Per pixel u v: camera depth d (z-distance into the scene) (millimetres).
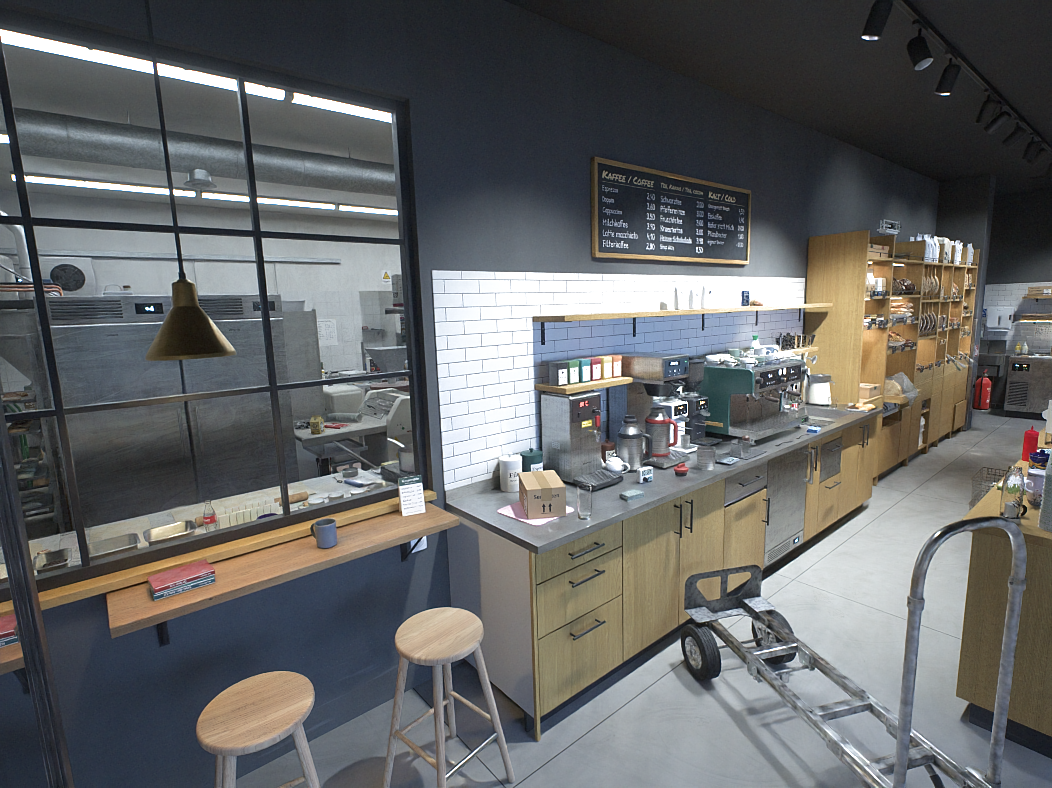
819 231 4998
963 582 3452
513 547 2256
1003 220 8209
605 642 2525
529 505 2380
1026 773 2068
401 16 2277
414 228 2440
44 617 1732
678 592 2880
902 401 5035
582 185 3037
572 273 3046
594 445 2918
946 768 1820
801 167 4652
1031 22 2977
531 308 2881
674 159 3536
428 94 2391
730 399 3568
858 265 4580
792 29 2963
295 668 2271
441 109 2438
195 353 1547
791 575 3614
